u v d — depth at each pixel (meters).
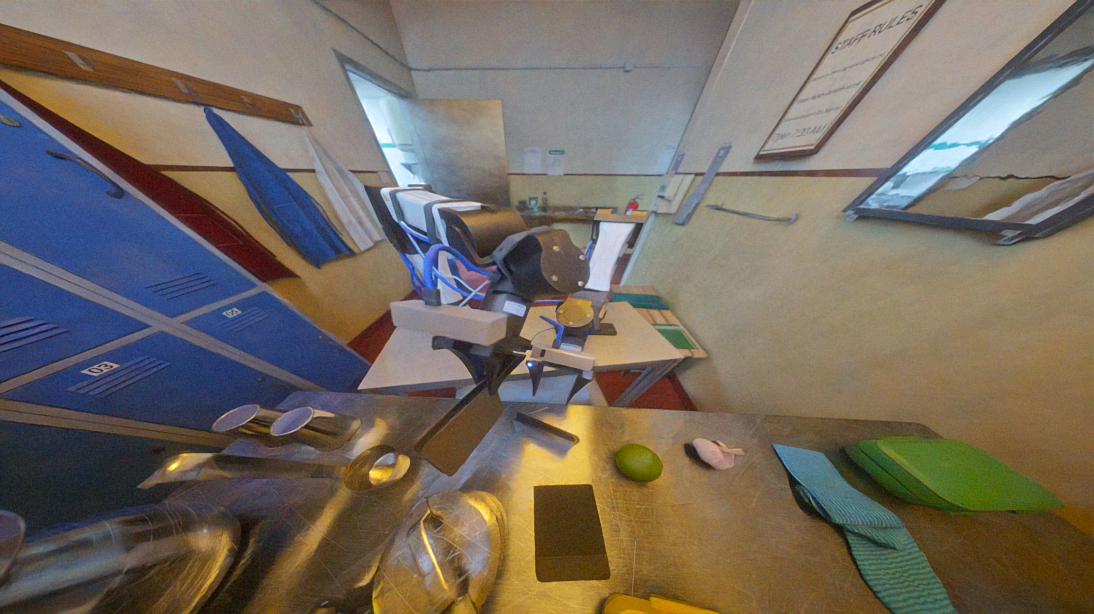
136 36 0.740
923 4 0.497
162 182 0.781
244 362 0.769
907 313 0.512
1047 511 0.309
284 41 1.133
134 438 0.569
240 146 0.969
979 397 0.421
